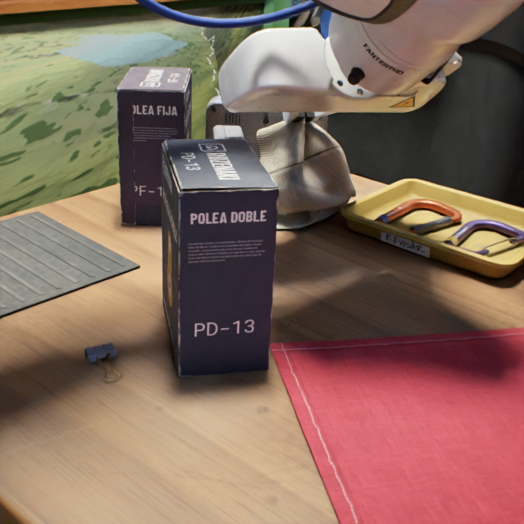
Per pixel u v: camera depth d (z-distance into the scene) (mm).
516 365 536
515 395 501
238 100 620
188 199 456
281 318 585
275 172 741
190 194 455
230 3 3108
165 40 2925
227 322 497
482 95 1480
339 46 574
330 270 667
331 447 444
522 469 434
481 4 473
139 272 647
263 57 597
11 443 439
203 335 497
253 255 481
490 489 417
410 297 626
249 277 487
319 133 731
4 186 2590
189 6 2948
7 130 2534
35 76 2551
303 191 723
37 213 750
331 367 524
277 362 526
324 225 761
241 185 464
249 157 518
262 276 488
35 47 2518
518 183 1570
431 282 653
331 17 589
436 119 1579
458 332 575
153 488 411
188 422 464
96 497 403
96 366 515
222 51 3174
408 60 542
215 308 491
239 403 484
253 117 801
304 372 516
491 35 1424
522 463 439
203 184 461
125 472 421
